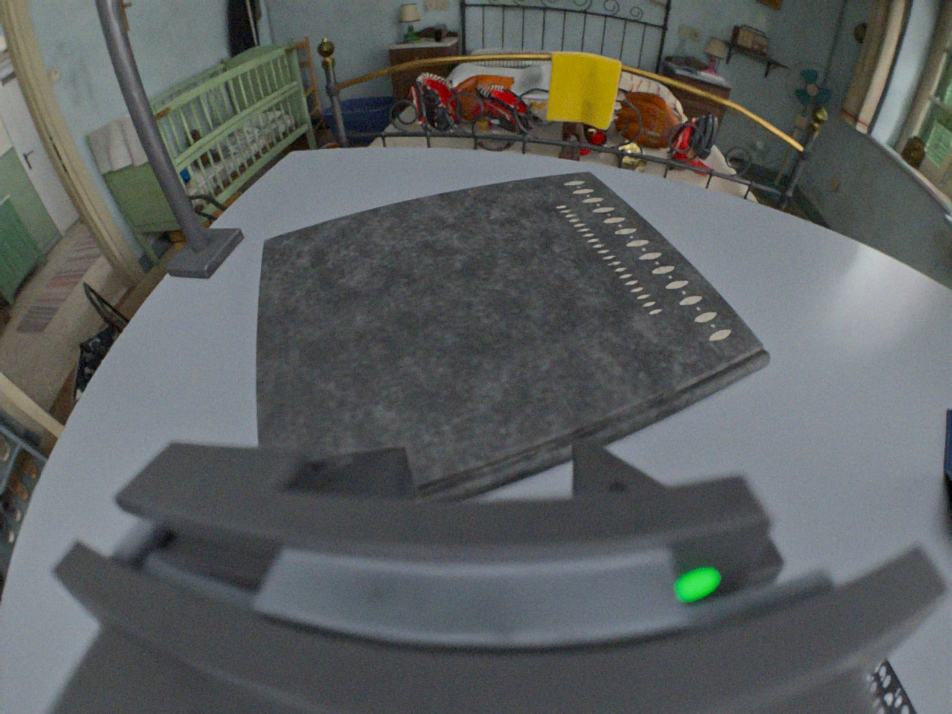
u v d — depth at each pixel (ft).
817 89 4.916
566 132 3.333
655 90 5.267
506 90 4.029
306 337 0.706
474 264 0.827
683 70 5.940
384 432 0.587
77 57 2.555
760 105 6.625
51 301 5.499
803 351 0.740
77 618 0.347
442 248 0.863
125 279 5.329
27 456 2.882
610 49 6.738
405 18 6.340
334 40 7.280
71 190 3.615
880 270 0.995
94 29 2.563
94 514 0.490
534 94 5.105
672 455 0.605
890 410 0.619
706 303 0.761
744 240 1.011
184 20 4.333
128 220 4.892
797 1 4.129
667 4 5.372
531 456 0.568
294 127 6.819
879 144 4.066
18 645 0.237
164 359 0.735
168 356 0.741
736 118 7.138
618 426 0.592
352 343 0.696
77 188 3.647
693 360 0.667
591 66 2.456
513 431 0.588
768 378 0.696
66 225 7.777
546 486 0.582
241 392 0.685
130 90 0.510
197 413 0.652
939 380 0.660
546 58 2.490
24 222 5.849
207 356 0.740
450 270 0.815
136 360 0.734
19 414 3.007
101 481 0.536
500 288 0.780
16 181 5.075
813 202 6.783
